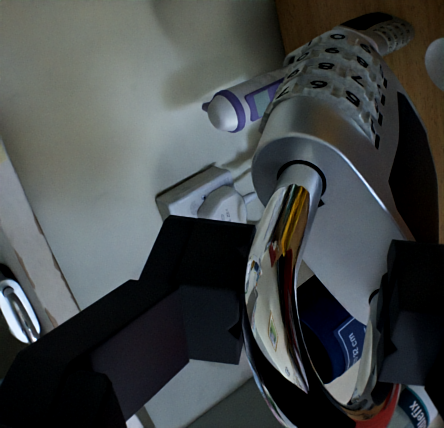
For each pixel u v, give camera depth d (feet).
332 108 0.305
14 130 1.481
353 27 1.382
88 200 1.707
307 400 0.212
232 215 1.869
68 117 1.574
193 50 1.769
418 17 1.376
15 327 1.157
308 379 0.214
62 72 1.515
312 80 0.320
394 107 0.384
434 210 0.378
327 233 0.315
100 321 0.219
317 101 0.307
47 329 1.119
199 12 1.734
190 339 0.265
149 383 0.252
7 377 0.194
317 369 2.183
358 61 0.358
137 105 1.708
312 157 0.286
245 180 2.101
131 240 1.859
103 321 0.219
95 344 0.208
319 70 0.333
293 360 0.213
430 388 0.247
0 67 1.393
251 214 2.179
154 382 0.255
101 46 1.564
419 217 0.335
